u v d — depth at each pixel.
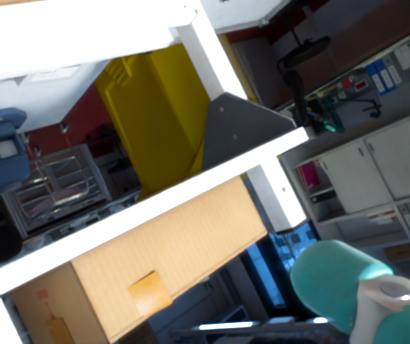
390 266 5.103
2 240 4.901
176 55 2.614
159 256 0.479
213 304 7.531
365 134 4.724
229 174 0.533
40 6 0.546
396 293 0.106
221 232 0.543
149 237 0.479
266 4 1.316
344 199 4.979
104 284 0.432
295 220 0.724
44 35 0.540
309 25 4.958
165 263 0.481
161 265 0.477
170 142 2.699
